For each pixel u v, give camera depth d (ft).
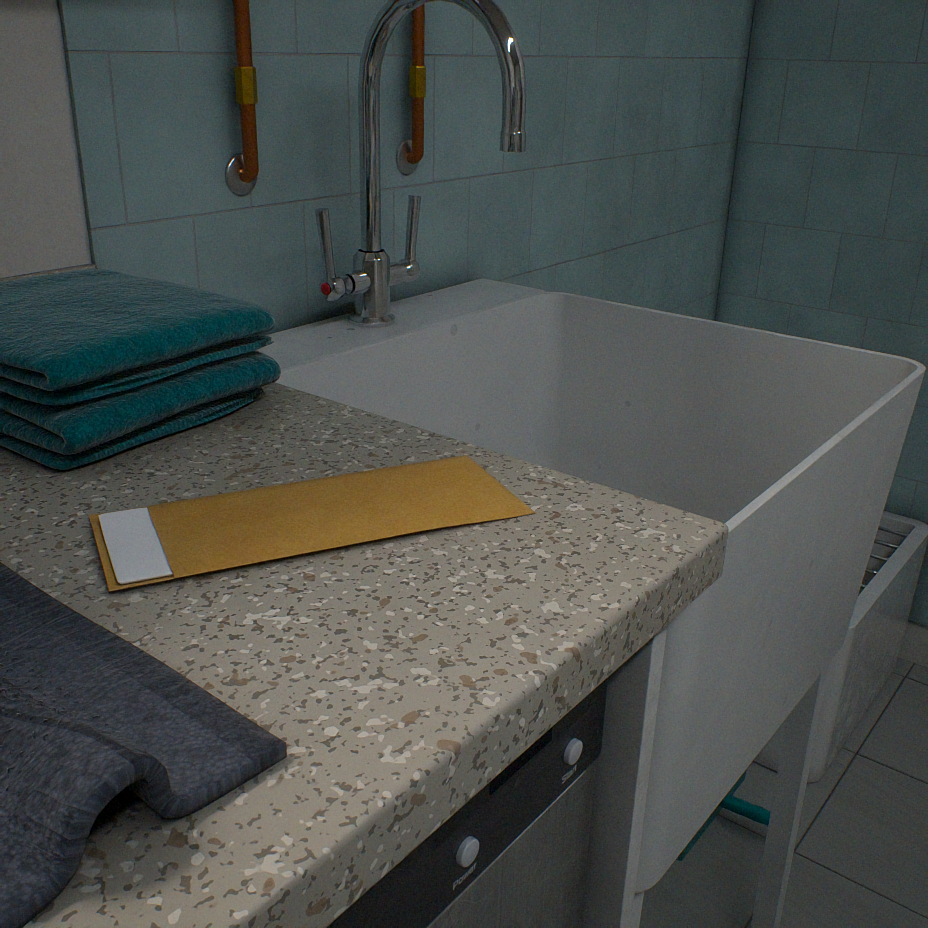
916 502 6.289
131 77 2.906
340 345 3.424
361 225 3.567
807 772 4.071
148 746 1.207
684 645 2.228
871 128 5.794
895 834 5.182
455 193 4.225
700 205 6.140
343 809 1.148
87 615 1.521
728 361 3.821
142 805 1.147
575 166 4.908
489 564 1.697
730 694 2.623
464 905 1.805
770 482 3.836
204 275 3.300
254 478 2.010
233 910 1.011
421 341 3.650
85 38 2.765
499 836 1.815
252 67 3.130
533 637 1.490
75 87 2.780
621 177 5.290
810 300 6.324
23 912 0.984
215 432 2.241
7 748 1.150
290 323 3.666
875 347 6.158
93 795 1.021
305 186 3.548
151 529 1.769
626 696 2.064
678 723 2.351
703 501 4.039
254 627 1.500
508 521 1.853
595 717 2.027
